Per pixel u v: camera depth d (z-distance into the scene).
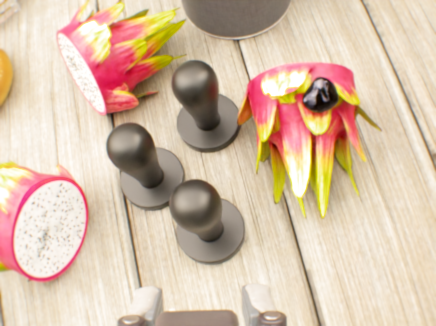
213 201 0.374
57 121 0.520
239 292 0.432
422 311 0.404
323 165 0.413
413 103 0.477
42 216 0.410
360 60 0.500
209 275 0.440
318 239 0.440
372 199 0.447
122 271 0.452
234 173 0.473
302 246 0.441
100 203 0.479
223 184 0.470
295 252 0.439
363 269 0.425
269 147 0.446
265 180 0.466
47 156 0.506
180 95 0.416
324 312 0.416
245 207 0.459
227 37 0.524
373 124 0.426
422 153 0.456
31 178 0.400
